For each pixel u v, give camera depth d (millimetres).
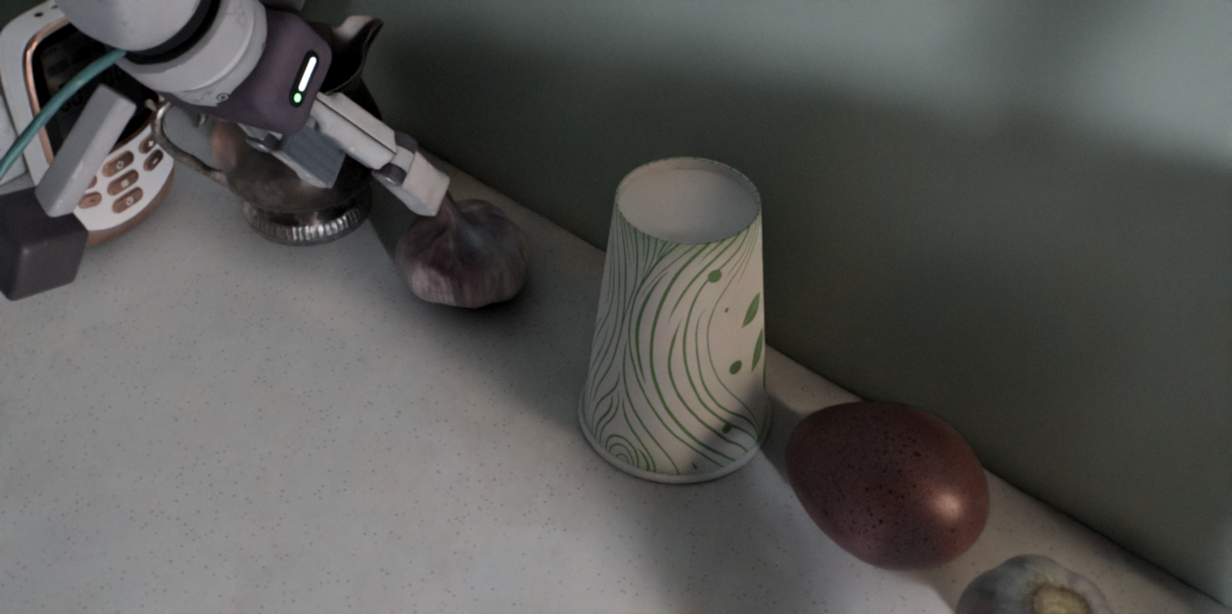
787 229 575
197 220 682
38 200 425
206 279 649
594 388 564
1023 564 449
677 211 519
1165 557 526
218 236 673
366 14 701
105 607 513
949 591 523
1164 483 509
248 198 643
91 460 566
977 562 533
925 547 495
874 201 536
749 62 543
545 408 591
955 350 546
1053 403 526
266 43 440
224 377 602
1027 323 515
